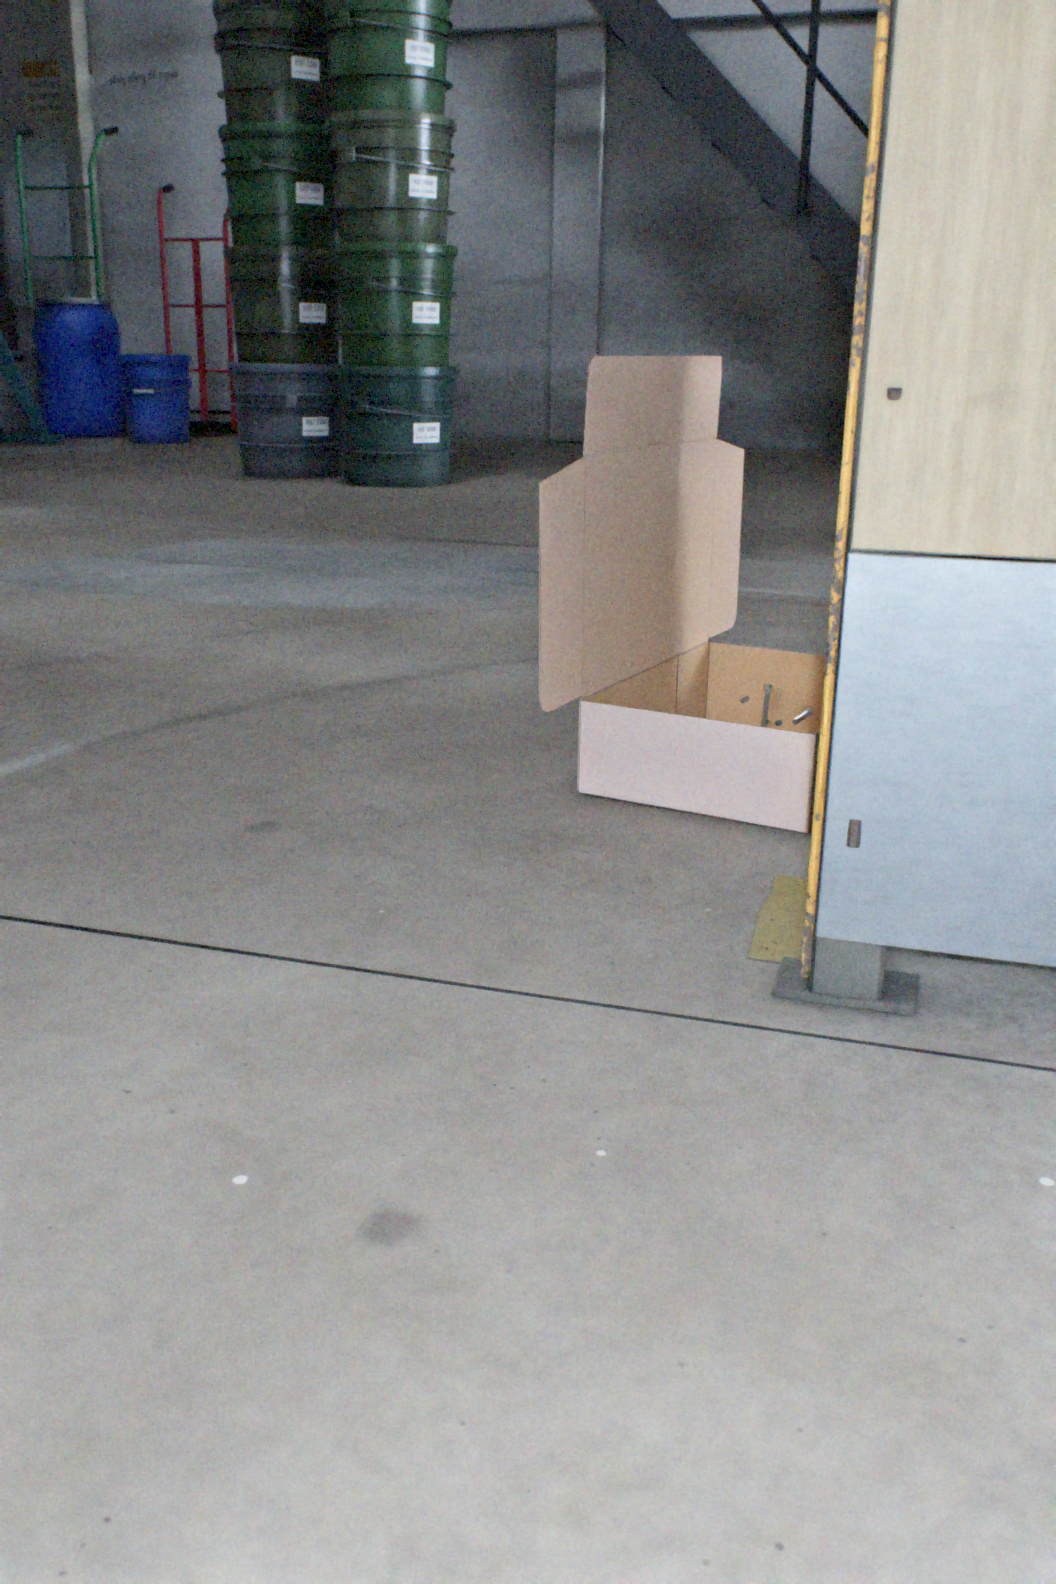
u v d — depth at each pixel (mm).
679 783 1392
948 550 880
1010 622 882
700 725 1364
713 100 5297
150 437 6214
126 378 6146
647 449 1477
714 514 1671
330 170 4538
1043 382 837
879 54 807
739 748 1351
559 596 1344
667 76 5319
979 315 837
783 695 1684
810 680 1663
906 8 802
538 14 6151
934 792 926
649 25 5287
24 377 6626
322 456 4770
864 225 835
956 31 798
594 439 1364
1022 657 886
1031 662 885
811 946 980
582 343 6518
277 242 4512
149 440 6219
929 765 922
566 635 1370
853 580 902
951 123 812
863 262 841
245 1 4299
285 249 4496
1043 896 925
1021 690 892
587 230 6367
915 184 826
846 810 947
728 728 1351
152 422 6191
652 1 5260
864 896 961
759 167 5318
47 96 6969
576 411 6617
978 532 872
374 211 4236
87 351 6399
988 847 926
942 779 922
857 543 895
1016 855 923
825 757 936
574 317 6495
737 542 1753
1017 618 880
